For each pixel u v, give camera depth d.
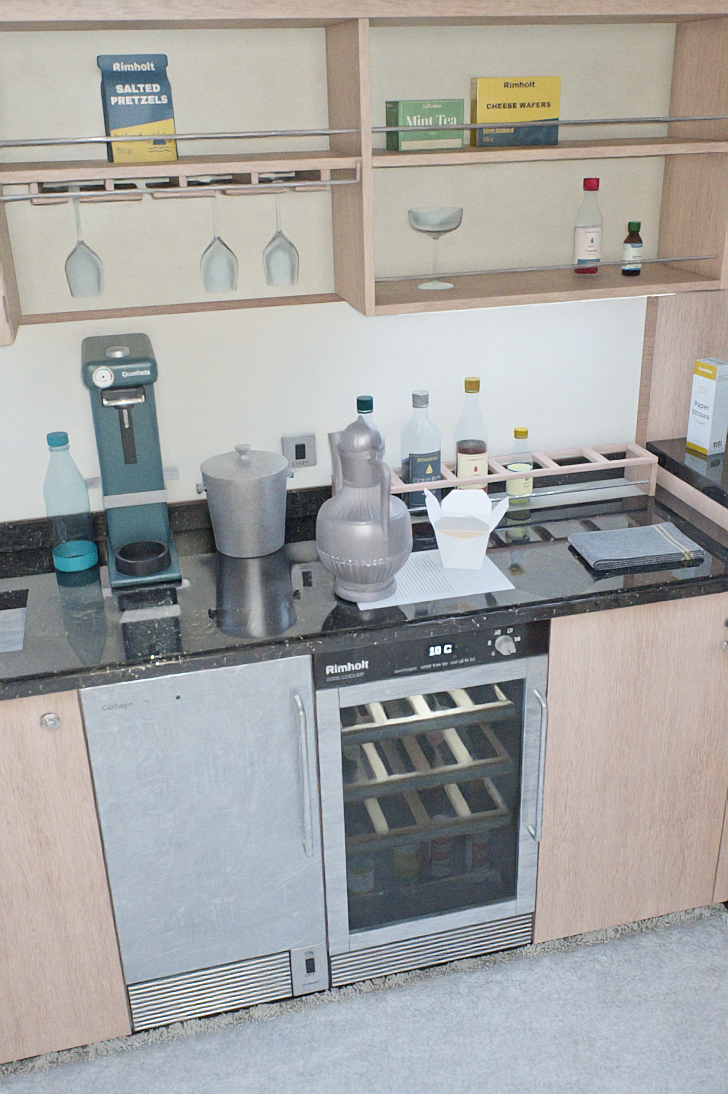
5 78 1.809
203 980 2.031
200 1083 2.020
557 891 2.178
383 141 2.012
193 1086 2.014
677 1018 2.133
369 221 1.810
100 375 1.800
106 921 1.913
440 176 2.066
